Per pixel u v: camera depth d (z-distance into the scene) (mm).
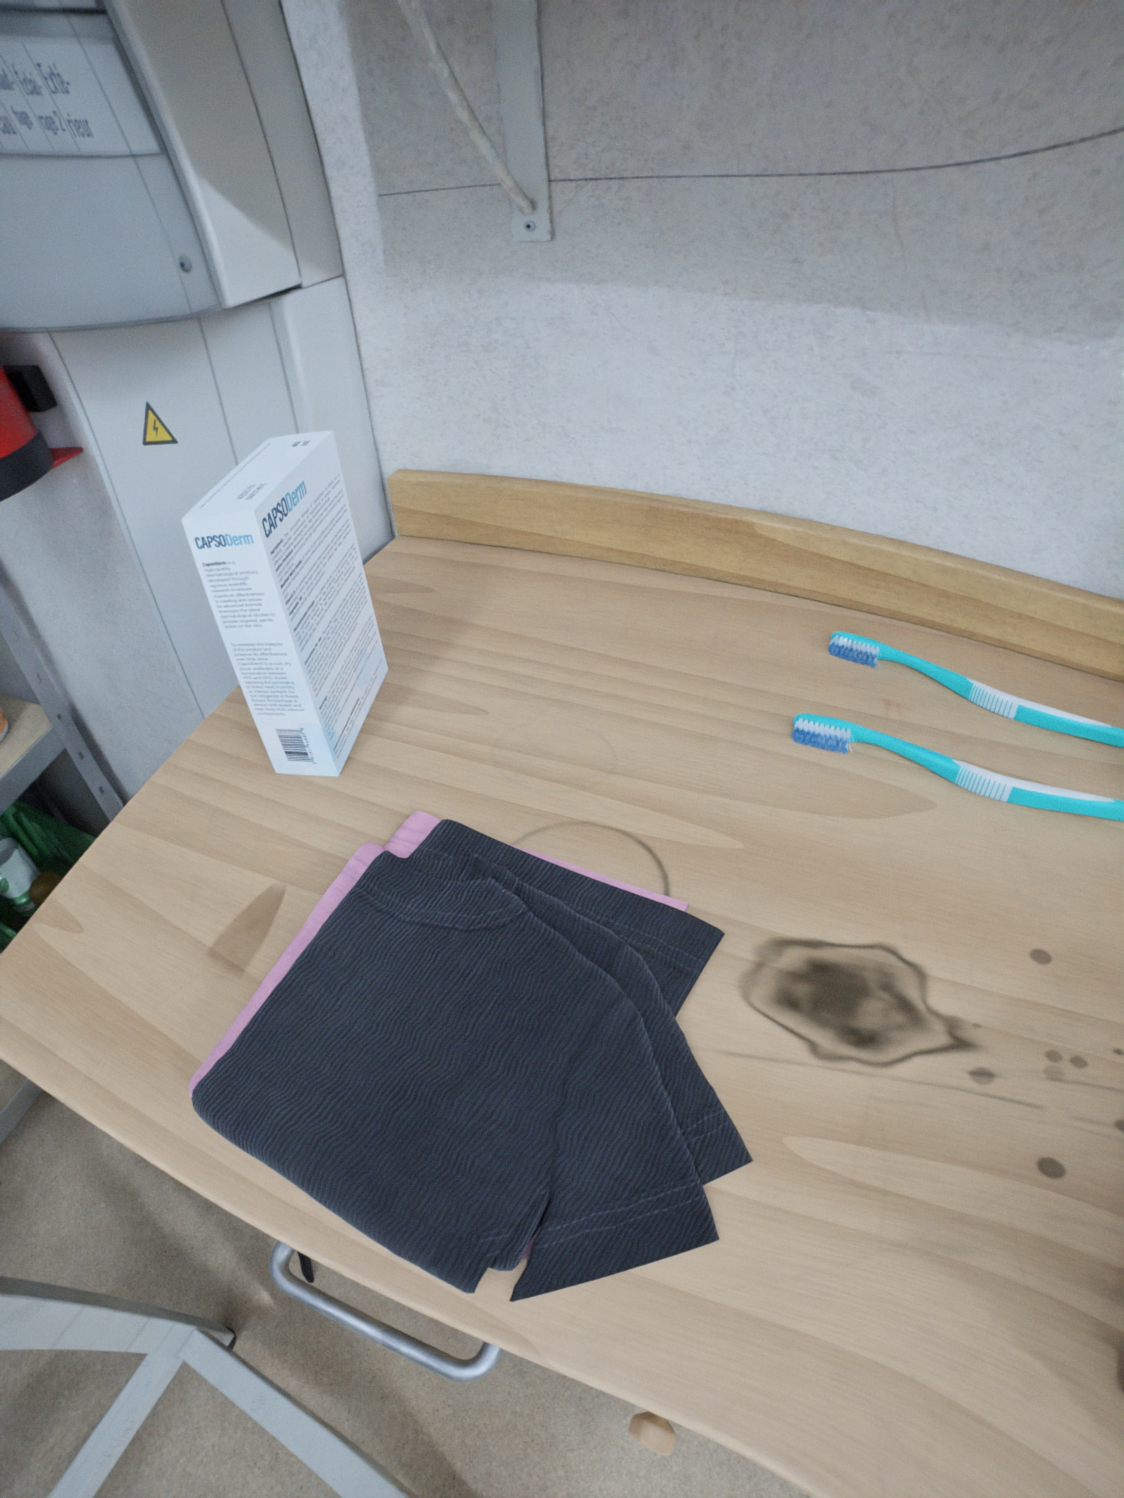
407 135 359
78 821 1384
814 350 373
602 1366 202
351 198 394
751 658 435
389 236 406
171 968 315
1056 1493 178
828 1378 194
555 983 282
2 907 1257
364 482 534
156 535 595
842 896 321
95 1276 922
